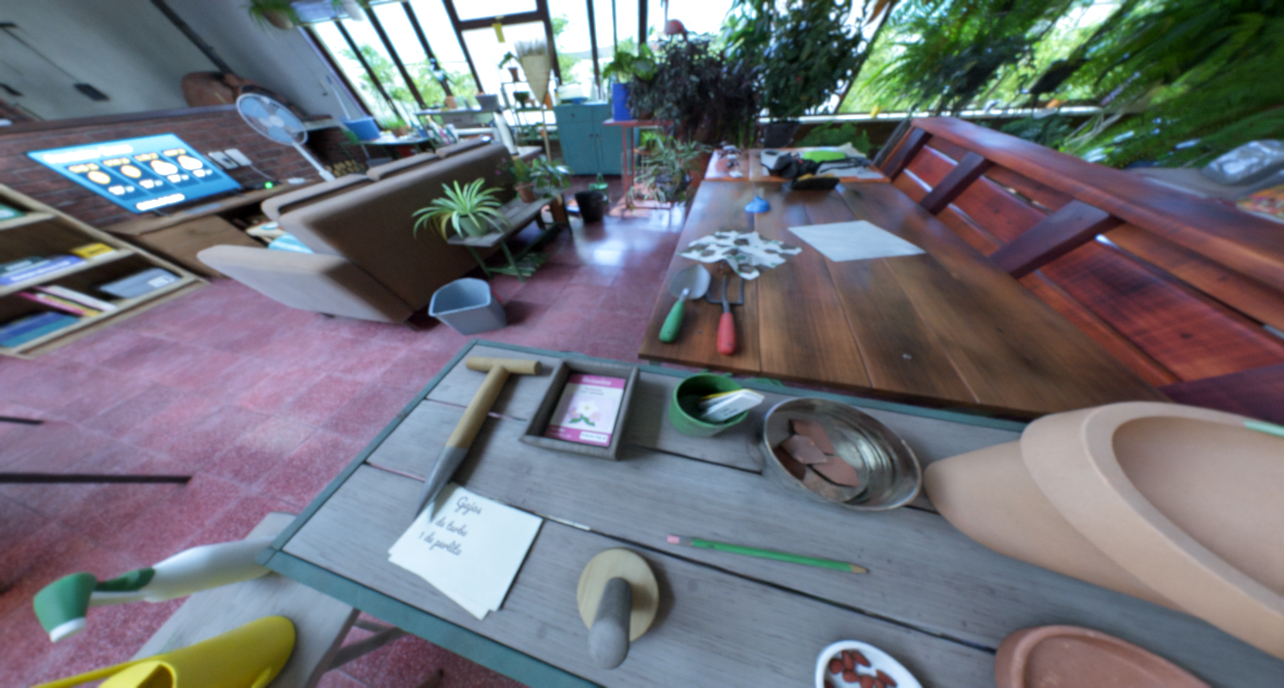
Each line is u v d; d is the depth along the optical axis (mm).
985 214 731
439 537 261
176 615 450
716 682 194
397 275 1332
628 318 1540
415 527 268
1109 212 467
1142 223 428
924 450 295
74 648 723
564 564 245
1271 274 321
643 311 1576
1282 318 332
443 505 281
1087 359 399
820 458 280
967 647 199
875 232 704
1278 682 180
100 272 1851
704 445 313
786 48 1845
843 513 260
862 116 2735
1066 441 170
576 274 1904
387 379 1323
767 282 580
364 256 1182
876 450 277
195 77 3193
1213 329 373
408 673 659
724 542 249
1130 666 185
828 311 505
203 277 2200
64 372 1492
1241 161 741
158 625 746
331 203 1067
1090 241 517
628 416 312
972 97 1670
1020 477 192
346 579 247
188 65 3447
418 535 263
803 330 474
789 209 845
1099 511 148
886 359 420
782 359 432
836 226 743
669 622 216
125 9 3026
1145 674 182
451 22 2837
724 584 229
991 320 465
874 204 835
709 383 312
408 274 1382
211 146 2148
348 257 1139
